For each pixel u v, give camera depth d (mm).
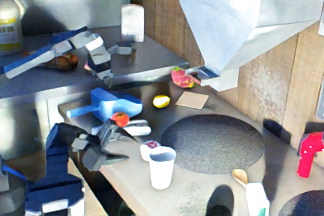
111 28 2145
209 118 1578
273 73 1496
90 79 1576
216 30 1204
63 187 775
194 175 1251
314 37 1319
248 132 1531
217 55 1246
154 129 1449
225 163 1328
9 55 1649
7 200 1178
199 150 1371
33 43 1799
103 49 1195
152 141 1292
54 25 1948
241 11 1089
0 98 1345
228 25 1151
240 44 1138
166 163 1127
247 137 1497
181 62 1882
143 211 1102
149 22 2091
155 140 1388
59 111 1487
